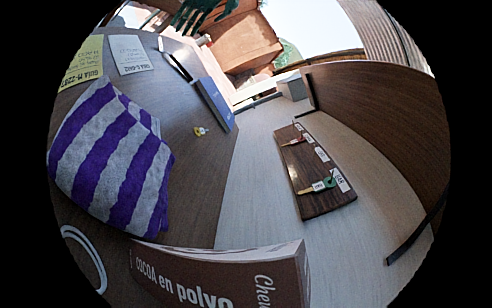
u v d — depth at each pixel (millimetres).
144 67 151
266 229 201
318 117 430
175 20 116
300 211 186
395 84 71
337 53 2015
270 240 181
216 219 249
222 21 3098
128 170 89
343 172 210
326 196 182
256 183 309
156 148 137
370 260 70
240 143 548
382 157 170
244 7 2418
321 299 66
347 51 1695
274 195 256
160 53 202
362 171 184
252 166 374
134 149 104
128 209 77
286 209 216
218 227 246
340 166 225
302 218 175
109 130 72
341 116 314
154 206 110
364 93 166
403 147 99
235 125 652
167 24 245
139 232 84
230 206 284
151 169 121
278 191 259
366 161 193
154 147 134
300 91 660
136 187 91
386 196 118
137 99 141
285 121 528
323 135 333
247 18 3036
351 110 247
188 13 117
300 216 192
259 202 258
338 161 238
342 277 78
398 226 68
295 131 395
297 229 176
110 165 68
